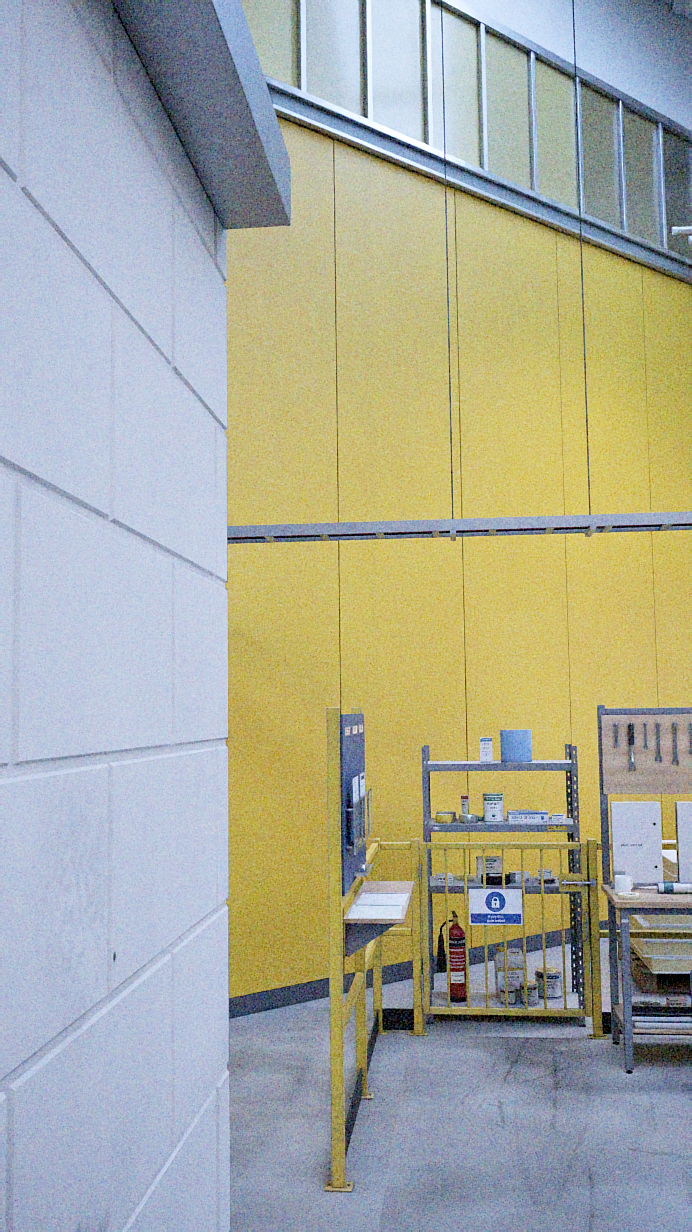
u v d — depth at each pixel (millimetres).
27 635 836
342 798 4323
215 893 1449
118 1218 1021
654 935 6057
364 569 7454
